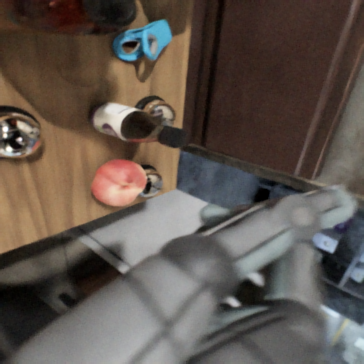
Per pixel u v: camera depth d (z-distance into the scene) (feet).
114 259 3.939
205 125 3.445
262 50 2.567
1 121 1.120
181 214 3.752
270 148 2.861
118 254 3.943
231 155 3.207
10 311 3.990
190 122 3.451
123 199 1.577
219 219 0.523
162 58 1.658
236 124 3.017
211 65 3.099
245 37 2.625
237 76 2.814
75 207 1.691
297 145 2.670
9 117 1.141
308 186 3.062
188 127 3.466
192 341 0.224
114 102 1.564
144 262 0.278
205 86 3.246
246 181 8.775
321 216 0.350
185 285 0.248
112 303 0.232
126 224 4.093
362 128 2.540
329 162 2.831
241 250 0.297
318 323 0.265
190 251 0.274
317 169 2.782
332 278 9.276
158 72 1.682
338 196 0.383
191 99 3.287
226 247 0.292
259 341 0.232
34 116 1.304
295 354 0.234
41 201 1.518
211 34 2.968
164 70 1.706
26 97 1.246
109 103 1.454
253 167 3.427
